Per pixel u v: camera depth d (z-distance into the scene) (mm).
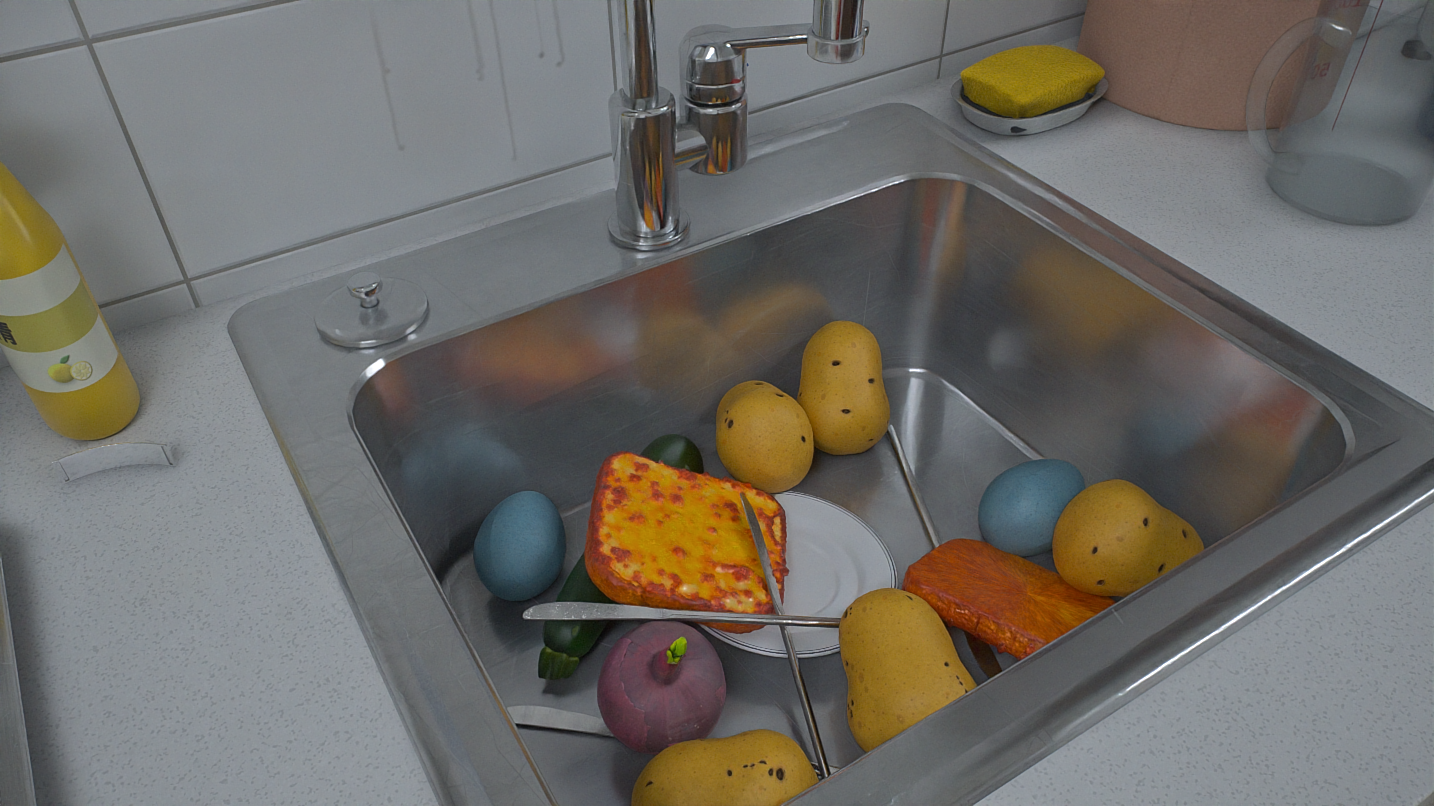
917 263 815
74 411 555
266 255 668
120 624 482
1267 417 618
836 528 728
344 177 666
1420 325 633
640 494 675
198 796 419
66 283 522
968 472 785
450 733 435
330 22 609
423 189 700
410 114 665
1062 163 784
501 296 664
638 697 569
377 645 467
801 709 638
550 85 705
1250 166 776
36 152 567
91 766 429
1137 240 698
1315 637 468
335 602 490
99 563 509
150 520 529
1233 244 700
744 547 673
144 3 554
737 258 725
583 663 664
